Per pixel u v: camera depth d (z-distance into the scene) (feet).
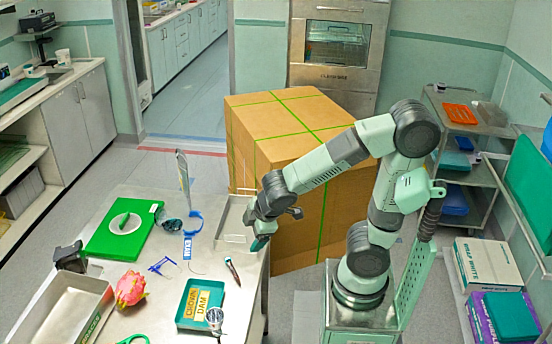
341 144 2.595
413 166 2.613
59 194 9.423
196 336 3.308
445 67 9.277
